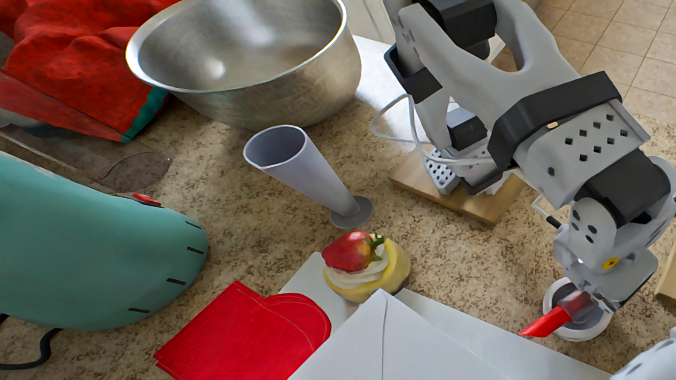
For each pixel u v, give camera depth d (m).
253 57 0.474
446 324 0.327
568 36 2.082
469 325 0.327
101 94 0.422
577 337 0.304
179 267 0.325
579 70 1.923
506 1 0.158
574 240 0.160
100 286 0.281
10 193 0.231
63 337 0.317
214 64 0.444
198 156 0.426
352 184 0.408
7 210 0.228
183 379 0.296
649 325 0.330
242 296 0.334
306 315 0.324
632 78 1.893
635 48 2.031
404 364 0.245
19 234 0.234
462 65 0.143
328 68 0.379
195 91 0.325
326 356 0.246
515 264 0.360
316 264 0.356
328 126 0.455
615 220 0.136
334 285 0.303
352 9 0.943
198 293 0.339
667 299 0.333
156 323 0.324
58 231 0.252
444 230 0.379
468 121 0.264
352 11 0.945
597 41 2.061
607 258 0.165
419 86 0.199
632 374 0.070
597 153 0.135
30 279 0.248
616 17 2.193
